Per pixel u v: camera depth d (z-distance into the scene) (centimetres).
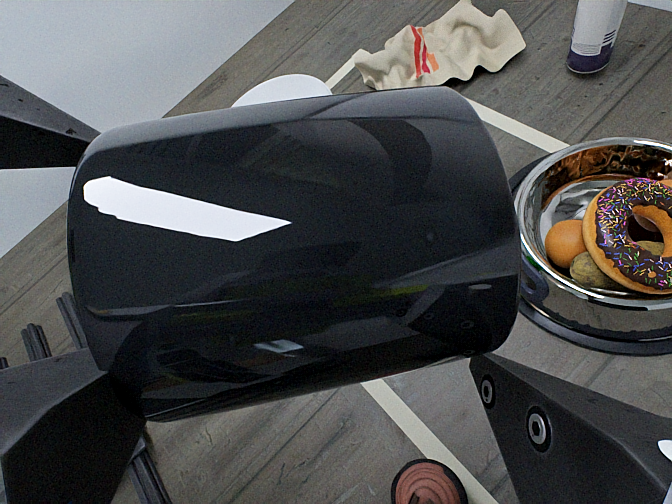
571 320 39.7
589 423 6.6
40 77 64.7
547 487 7.5
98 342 6.8
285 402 46.6
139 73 73.4
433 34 62.9
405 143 7.6
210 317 6.9
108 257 6.8
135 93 74.9
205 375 7.4
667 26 53.1
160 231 6.9
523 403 8.5
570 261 39.7
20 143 12.2
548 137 51.2
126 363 7.0
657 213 36.1
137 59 71.9
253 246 6.9
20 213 74.1
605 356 38.8
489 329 8.2
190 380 7.4
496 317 8.0
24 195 72.8
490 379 10.1
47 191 74.8
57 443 5.7
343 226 7.1
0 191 70.1
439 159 7.5
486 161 7.6
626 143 42.2
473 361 11.2
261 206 7.0
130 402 7.5
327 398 45.3
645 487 5.5
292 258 6.9
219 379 7.5
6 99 11.6
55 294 67.1
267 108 8.8
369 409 43.4
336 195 7.1
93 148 8.0
